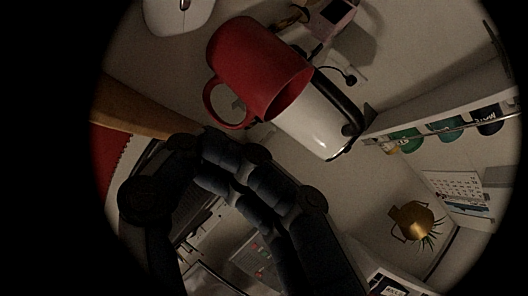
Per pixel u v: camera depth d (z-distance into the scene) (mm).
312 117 274
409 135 447
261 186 54
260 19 167
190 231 313
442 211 715
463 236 581
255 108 144
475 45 185
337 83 675
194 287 317
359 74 518
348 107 210
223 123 159
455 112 228
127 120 64
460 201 531
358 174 670
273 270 446
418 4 225
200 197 231
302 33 281
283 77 126
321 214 50
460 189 488
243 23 132
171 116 136
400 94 460
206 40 129
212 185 62
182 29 80
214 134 56
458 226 682
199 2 74
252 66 127
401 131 451
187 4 68
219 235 528
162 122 108
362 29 382
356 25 385
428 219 453
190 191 229
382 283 351
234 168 56
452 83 275
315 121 275
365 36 394
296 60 135
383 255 615
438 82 325
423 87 374
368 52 432
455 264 477
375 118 616
